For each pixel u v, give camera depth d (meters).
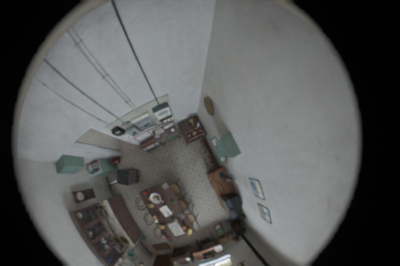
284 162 0.689
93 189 2.142
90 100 0.839
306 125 0.381
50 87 0.276
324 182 0.235
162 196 2.275
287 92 0.441
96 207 1.843
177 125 3.106
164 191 2.301
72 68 0.371
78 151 1.476
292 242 0.412
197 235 2.641
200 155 3.225
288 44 0.213
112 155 2.758
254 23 0.288
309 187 0.392
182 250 2.336
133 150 3.273
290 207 0.622
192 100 2.097
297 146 0.507
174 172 3.125
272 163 0.867
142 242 2.521
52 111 0.468
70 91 0.535
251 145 1.158
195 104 2.328
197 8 0.389
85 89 0.672
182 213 2.180
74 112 0.778
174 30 0.601
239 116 1.161
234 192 2.395
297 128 0.468
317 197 0.279
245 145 1.295
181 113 2.463
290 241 0.461
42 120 0.373
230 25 0.463
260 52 0.450
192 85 1.607
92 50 0.387
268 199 1.065
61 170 1.111
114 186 3.003
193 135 2.707
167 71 1.112
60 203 0.789
